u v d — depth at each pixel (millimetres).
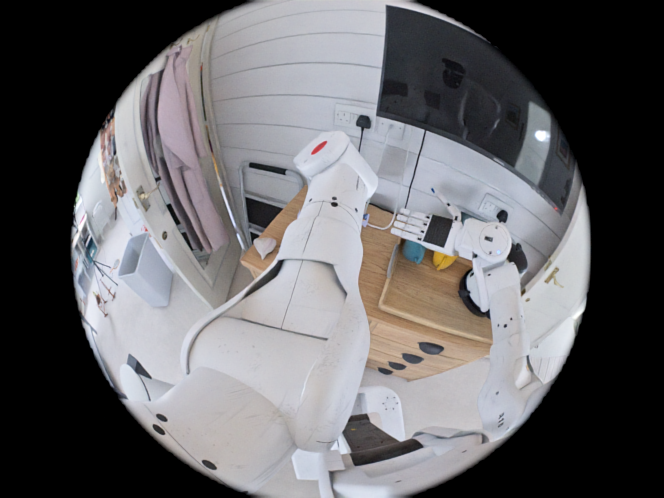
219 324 138
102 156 597
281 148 839
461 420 823
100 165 1047
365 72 485
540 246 568
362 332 144
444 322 525
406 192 764
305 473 449
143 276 992
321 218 211
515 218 584
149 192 531
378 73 473
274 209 1063
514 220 592
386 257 672
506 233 301
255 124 786
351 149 265
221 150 973
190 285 956
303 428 77
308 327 157
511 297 267
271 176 990
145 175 520
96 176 1146
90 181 967
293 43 446
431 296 579
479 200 633
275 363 106
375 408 707
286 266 199
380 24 302
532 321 658
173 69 315
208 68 556
